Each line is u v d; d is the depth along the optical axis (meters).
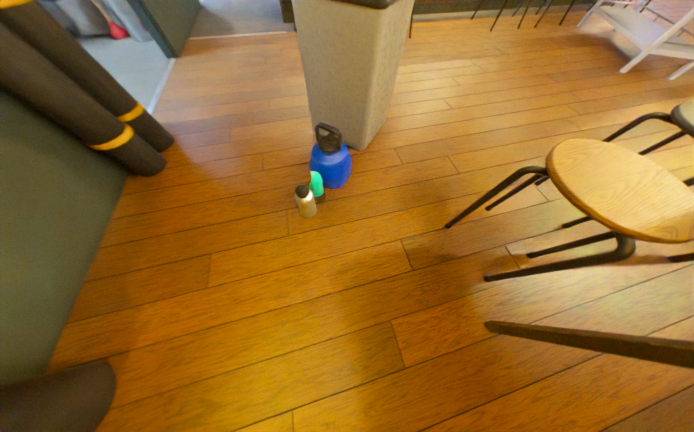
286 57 1.647
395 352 0.606
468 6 2.357
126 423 0.514
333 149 0.780
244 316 0.648
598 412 0.545
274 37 1.862
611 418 0.539
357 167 1.008
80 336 0.610
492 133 1.177
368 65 0.680
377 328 0.638
